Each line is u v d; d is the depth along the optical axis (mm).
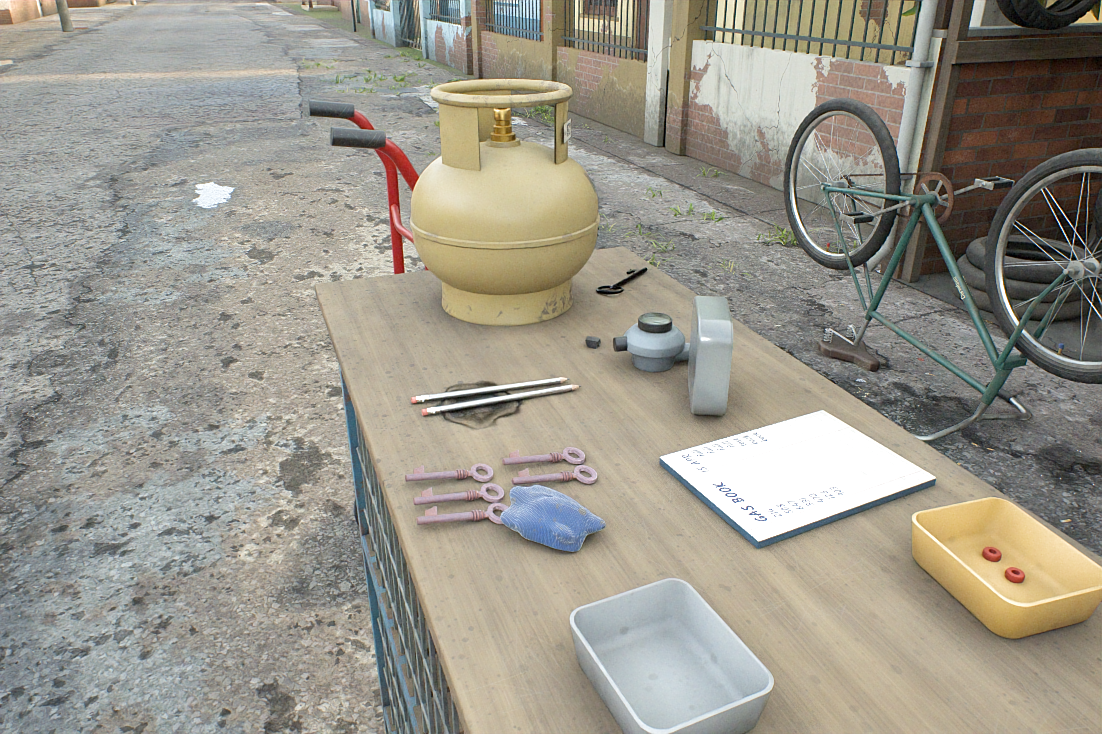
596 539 697
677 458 796
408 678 1145
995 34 3696
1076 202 4319
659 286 1258
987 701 541
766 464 785
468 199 1030
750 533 689
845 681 556
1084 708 535
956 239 4123
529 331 1103
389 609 1269
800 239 3414
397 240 1847
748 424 873
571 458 803
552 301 1136
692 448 813
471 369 998
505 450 828
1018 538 666
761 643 588
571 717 531
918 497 750
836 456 798
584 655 543
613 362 1014
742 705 493
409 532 707
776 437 831
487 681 558
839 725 524
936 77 3683
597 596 634
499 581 650
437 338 1083
